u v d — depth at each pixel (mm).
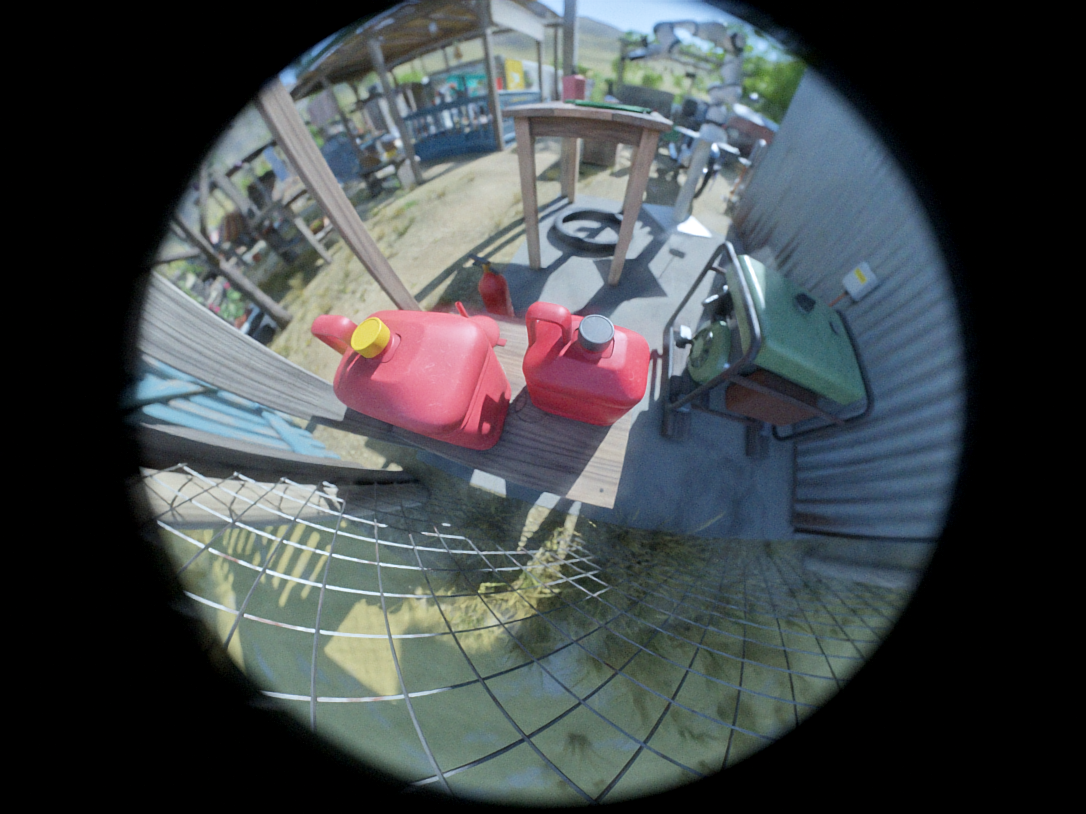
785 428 779
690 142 1531
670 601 563
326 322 195
